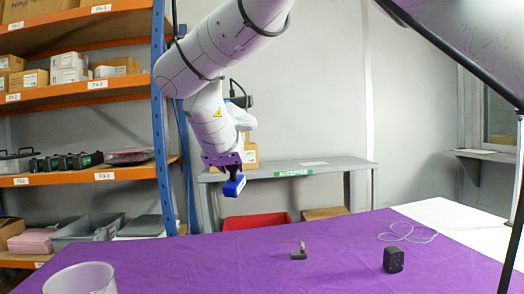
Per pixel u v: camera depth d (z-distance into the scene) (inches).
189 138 58.22
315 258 32.41
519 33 4.49
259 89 61.50
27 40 34.59
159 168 38.85
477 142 71.42
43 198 47.98
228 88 59.44
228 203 62.50
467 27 5.89
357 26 66.33
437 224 40.77
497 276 24.02
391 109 71.80
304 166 54.17
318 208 69.14
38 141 46.39
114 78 35.10
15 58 32.39
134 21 41.46
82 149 50.57
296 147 65.66
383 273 27.96
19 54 39.24
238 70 59.57
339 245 35.90
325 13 63.56
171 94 12.54
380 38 68.54
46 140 47.14
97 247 31.88
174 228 40.53
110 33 44.11
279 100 63.15
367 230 40.64
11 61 31.31
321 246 35.81
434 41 5.13
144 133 54.97
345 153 69.44
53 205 49.05
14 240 33.11
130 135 54.00
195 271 28.54
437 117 76.65
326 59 65.12
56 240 34.98
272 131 63.56
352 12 65.49
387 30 68.86
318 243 36.80
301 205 67.75
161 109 38.06
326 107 66.60
